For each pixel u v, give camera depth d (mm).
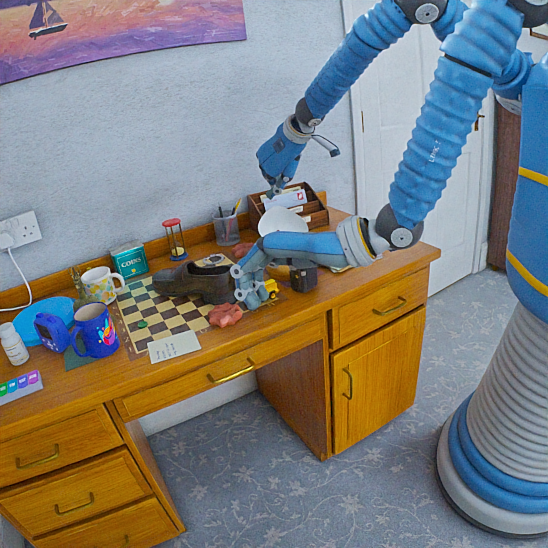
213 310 908
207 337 846
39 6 811
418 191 545
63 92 963
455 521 1003
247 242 1302
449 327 1921
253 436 1469
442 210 1997
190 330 873
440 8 588
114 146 1100
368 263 644
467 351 1731
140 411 786
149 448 1346
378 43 688
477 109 460
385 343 1134
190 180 1265
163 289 1032
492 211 2277
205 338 843
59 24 861
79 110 1007
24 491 698
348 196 1623
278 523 1109
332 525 1079
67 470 746
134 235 1232
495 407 941
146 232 1250
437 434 1340
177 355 794
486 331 1837
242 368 885
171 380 800
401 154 1701
